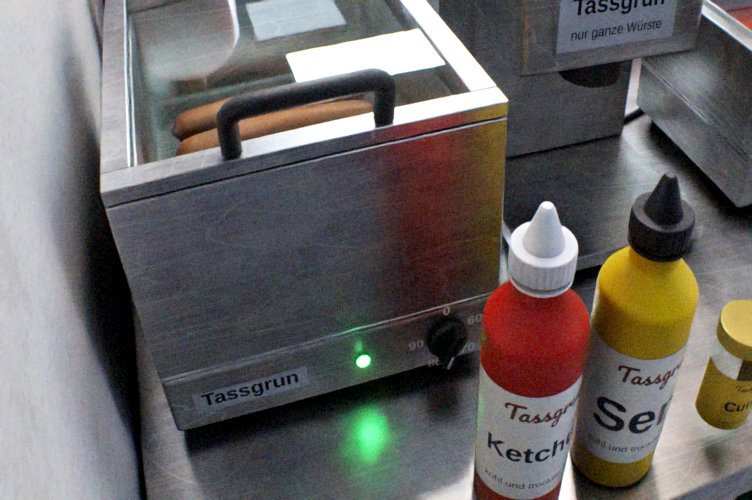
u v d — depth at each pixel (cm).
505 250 75.7
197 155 48.0
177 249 49.7
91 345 53.0
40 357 38.9
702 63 76.8
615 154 82.4
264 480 57.7
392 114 49.1
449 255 57.1
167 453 59.9
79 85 70.4
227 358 56.4
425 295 58.7
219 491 57.1
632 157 81.9
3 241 36.3
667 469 56.2
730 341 52.4
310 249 53.0
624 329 46.3
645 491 55.0
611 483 54.9
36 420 35.5
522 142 81.5
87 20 84.1
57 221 50.0
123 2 67.7
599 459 53.9
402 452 59.1
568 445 50.6
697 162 81.6
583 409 53.2
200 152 48.2
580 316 44.7
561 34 63.2
